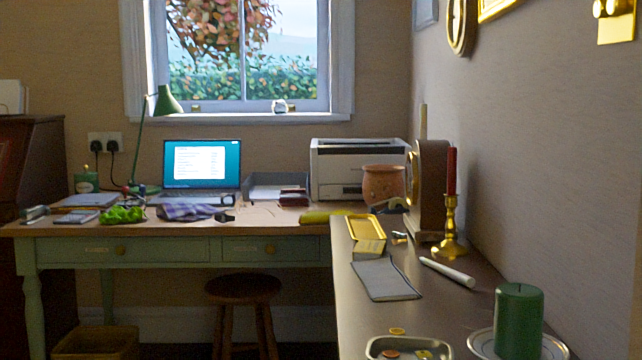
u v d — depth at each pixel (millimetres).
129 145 2695
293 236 1974
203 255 1984
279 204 2170
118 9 2580
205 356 2673
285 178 2653
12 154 2325
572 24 919
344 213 1945
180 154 2472
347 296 1149
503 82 1268
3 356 2353
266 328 2235
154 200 2282
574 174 915
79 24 2614
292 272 2782
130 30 2598
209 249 1986
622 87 768
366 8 2595
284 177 2653
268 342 2237
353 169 2277
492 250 1360
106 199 2300
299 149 2693
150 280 2794
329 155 2271
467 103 1582
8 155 2322
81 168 2713
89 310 2808
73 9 2605
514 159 1199
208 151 2473
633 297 747
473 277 1253
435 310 1075
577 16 901
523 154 1145
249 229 1930
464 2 1476
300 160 2700
